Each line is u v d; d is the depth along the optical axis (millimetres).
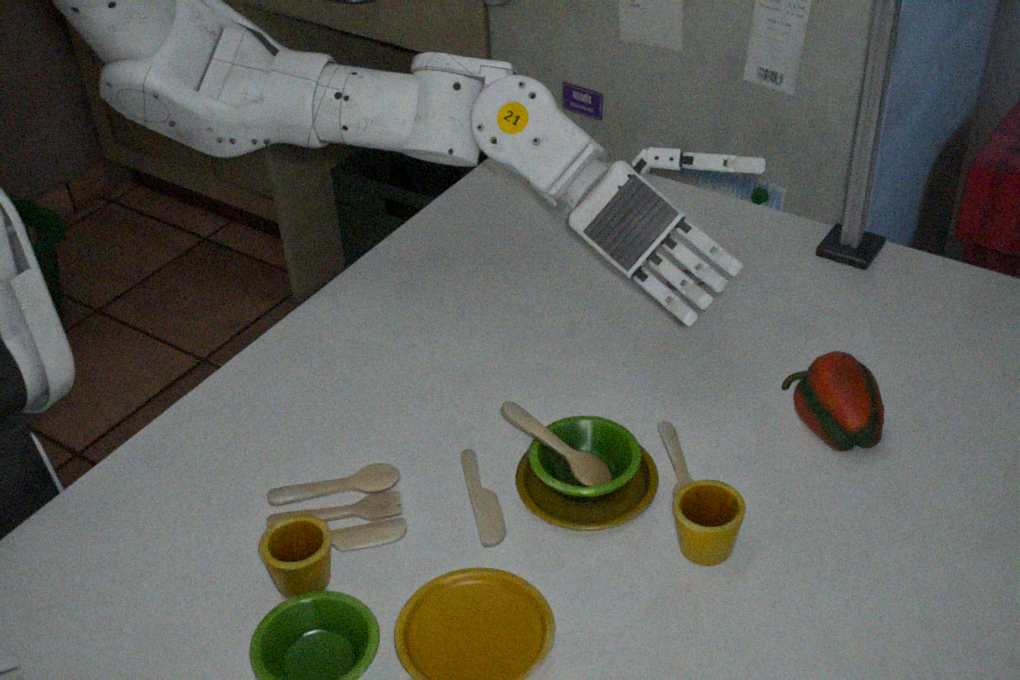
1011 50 2078
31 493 1133
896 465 1103
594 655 953
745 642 956
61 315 2682
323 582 1004
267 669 916
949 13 1740
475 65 1139
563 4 1747
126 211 3045
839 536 1039
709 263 1365
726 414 1166
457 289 1347
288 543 1016
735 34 1613
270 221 2896
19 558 1059
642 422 1163
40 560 1057
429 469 1125
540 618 975
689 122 1732
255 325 2648
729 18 1605
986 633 953
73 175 3018
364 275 1376
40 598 1023
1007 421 1142
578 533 1054
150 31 1126
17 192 2897
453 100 1144
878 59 1224
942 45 1766
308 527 1012
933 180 2006
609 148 1842
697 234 1115
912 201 1928
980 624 960
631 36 1708
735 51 1627
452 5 1955
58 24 2842
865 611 975
